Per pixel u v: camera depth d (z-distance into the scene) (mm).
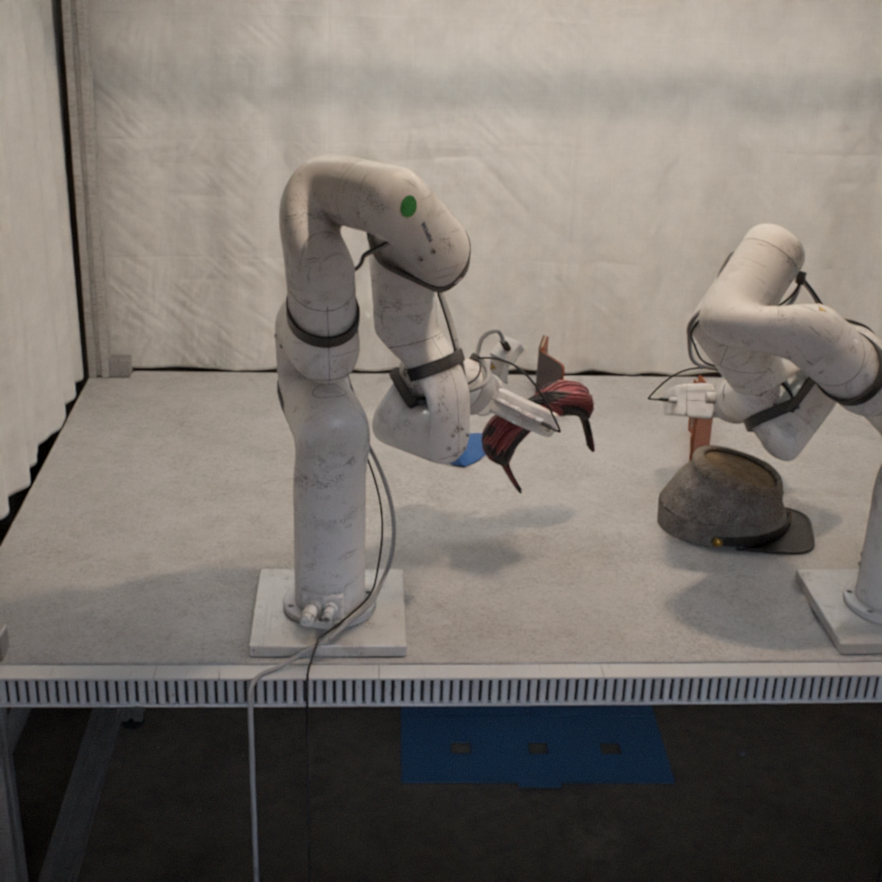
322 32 2417
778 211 2612
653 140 2535
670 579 1941
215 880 2495
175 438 2350
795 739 2966
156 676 1673
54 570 1904
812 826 2693
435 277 1620
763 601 1891
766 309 1661
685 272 2643
